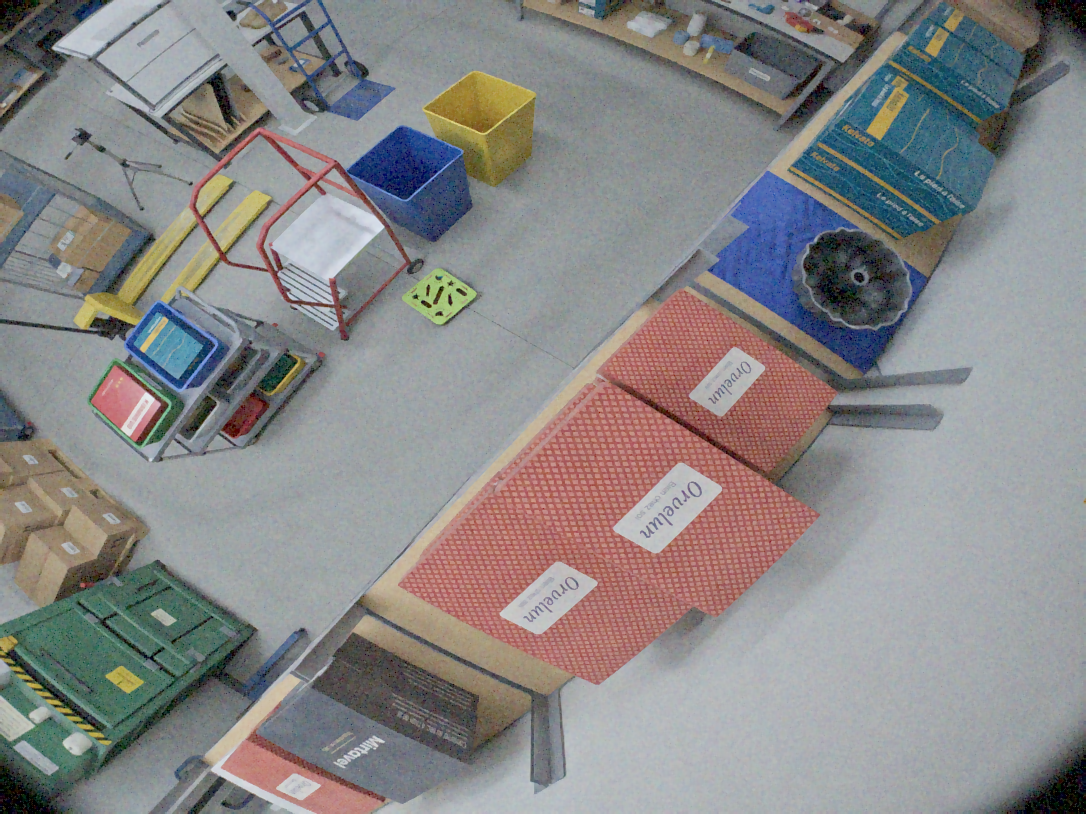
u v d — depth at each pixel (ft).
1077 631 0.754
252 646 8.424
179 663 6.139
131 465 8.541
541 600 2.082
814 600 1.876
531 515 1.744
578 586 2.084
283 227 8.687
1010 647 0.916
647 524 1.745
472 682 2.946
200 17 4.608
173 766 5.098
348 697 2.208
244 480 8.536
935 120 2.230
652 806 1.388
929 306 2.827
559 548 2.088
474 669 2.953
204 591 8.461
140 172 8.747
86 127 8.812
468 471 8.545
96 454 8.546
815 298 3.001
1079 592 0.840
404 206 6.832
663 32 8.180
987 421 1.721
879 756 0.945
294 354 7.228
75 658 4.766
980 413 1.794
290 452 8.554
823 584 1.915
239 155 8.745
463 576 2.085
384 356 8.607
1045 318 1.696
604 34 8.842
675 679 2.154
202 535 8.500
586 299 8.637
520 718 2.959
